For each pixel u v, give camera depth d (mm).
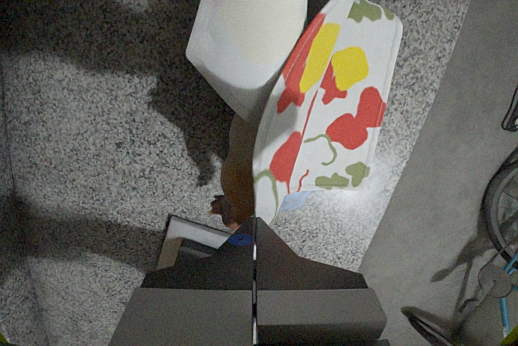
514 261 1118
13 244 306
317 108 274
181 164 294
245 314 67
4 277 295
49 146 279
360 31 242
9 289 305
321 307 70
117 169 293
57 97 260
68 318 385
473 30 1020
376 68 261
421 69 265
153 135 280
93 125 273
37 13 229
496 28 1017
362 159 299
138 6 233
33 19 230
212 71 143
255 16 112
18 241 315
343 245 346
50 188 299
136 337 60
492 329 1525
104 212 314
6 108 261
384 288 1554
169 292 73
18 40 236
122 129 276
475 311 1682
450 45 256
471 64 1074
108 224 320
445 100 1132
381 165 304
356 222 333
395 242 1421
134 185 302
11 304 311
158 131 279
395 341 1774
